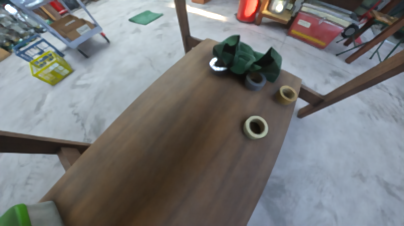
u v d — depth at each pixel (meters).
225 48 0.741
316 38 1.132
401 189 0.530
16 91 0.986
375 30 1.521
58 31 1.045
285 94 0.568
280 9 1.140
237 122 0.502
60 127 0.777
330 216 0.507
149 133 0.485
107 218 0.338
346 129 0.734
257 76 0.586
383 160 0.618
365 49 0.901
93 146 0.457
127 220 0.338
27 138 0.353
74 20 1.118
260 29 1.362
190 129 0.492
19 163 0.642
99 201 0.361
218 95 0.568
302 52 1.150
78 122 0.796
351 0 0.985
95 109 0.848
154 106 0.546
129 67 1.062
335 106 0.827
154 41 1.257
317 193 0.564
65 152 0.469
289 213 0.530
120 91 0.925
